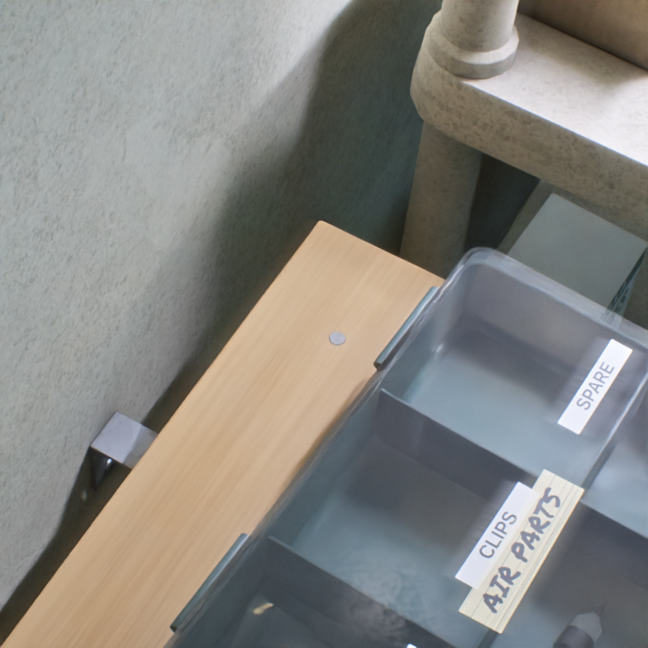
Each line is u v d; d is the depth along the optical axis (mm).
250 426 887
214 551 840
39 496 906
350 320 934
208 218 957
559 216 1333
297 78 988
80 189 777
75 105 732
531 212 1494
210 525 849
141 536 841
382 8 1078
